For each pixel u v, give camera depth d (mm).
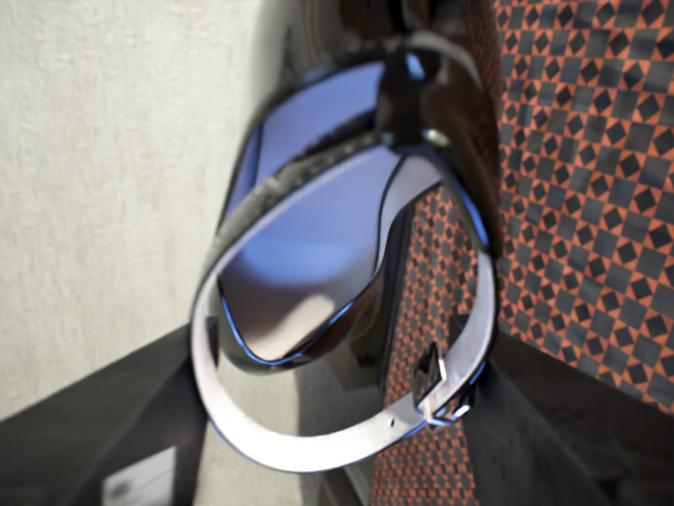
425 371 103
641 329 290
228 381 1215
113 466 65
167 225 998
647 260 284
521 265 376
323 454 126
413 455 548
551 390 80
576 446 64
